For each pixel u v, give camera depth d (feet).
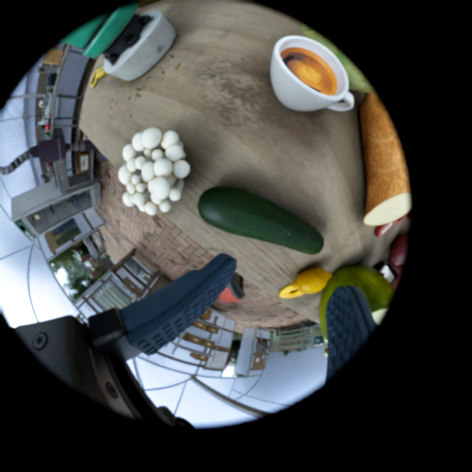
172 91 0.308
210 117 0.325
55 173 2.502
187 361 3.431
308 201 0.299
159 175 0.278
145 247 6.555
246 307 5.682
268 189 0.361
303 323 4.324
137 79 0.300
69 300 2.783
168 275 7.194
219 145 0.366
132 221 5.839
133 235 6.572
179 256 5.375
